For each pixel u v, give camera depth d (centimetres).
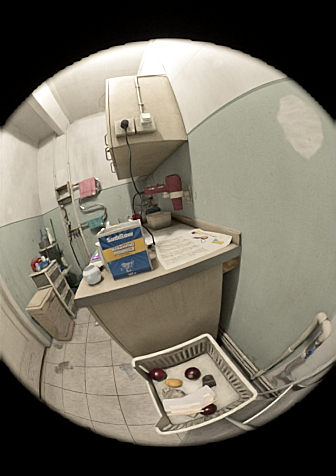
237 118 23.1
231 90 16.2
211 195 53.4
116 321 38.8
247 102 15.9
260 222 33.5
